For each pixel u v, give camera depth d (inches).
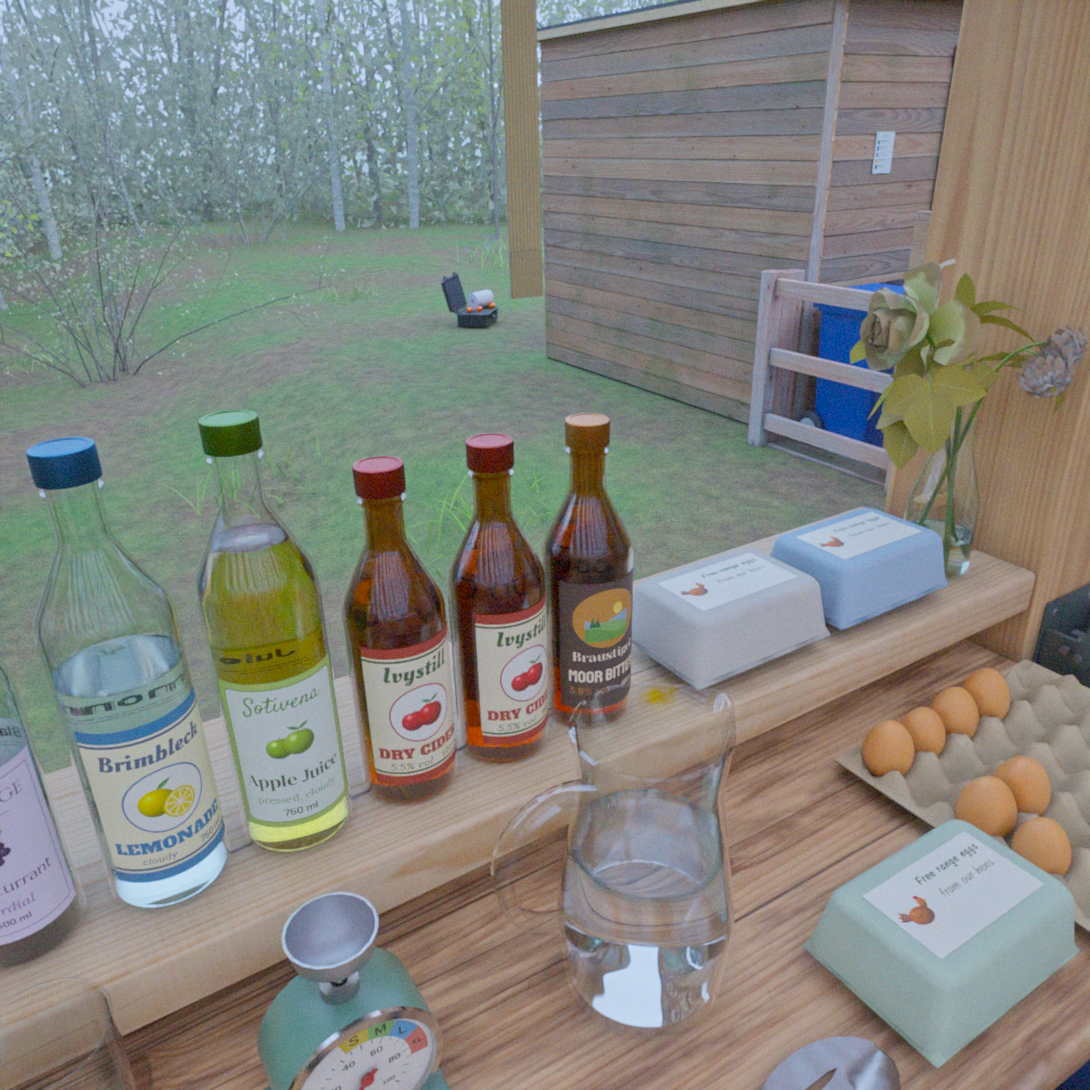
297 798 22.32
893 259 208.40
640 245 239.06
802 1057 21.82
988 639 39.35
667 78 215.42
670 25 210.43
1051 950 23.12
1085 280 32.30
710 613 28.46
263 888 22.16
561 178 261.76
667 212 226.96
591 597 25.66
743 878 27.65
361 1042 19.06
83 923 21.29
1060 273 32.98
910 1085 21.57
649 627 30.04
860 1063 21.60
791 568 31.23
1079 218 31.96
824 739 33.84
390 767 24.13
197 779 20.98
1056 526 35.66
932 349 32.54
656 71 218.08
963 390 30.94
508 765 26.25
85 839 23.86
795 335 199.57
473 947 25.58
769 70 189.51
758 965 24.76
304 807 22.51
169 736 19.95
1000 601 35.85
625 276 247.84
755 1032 22.93
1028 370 31.15
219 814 22.15
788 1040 22.71
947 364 31.55
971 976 21.21
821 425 200.38
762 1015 23.37
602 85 236.14
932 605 34.37
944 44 192.70
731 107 200.68
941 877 23.79
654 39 215.86
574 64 243.89
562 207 264.72
